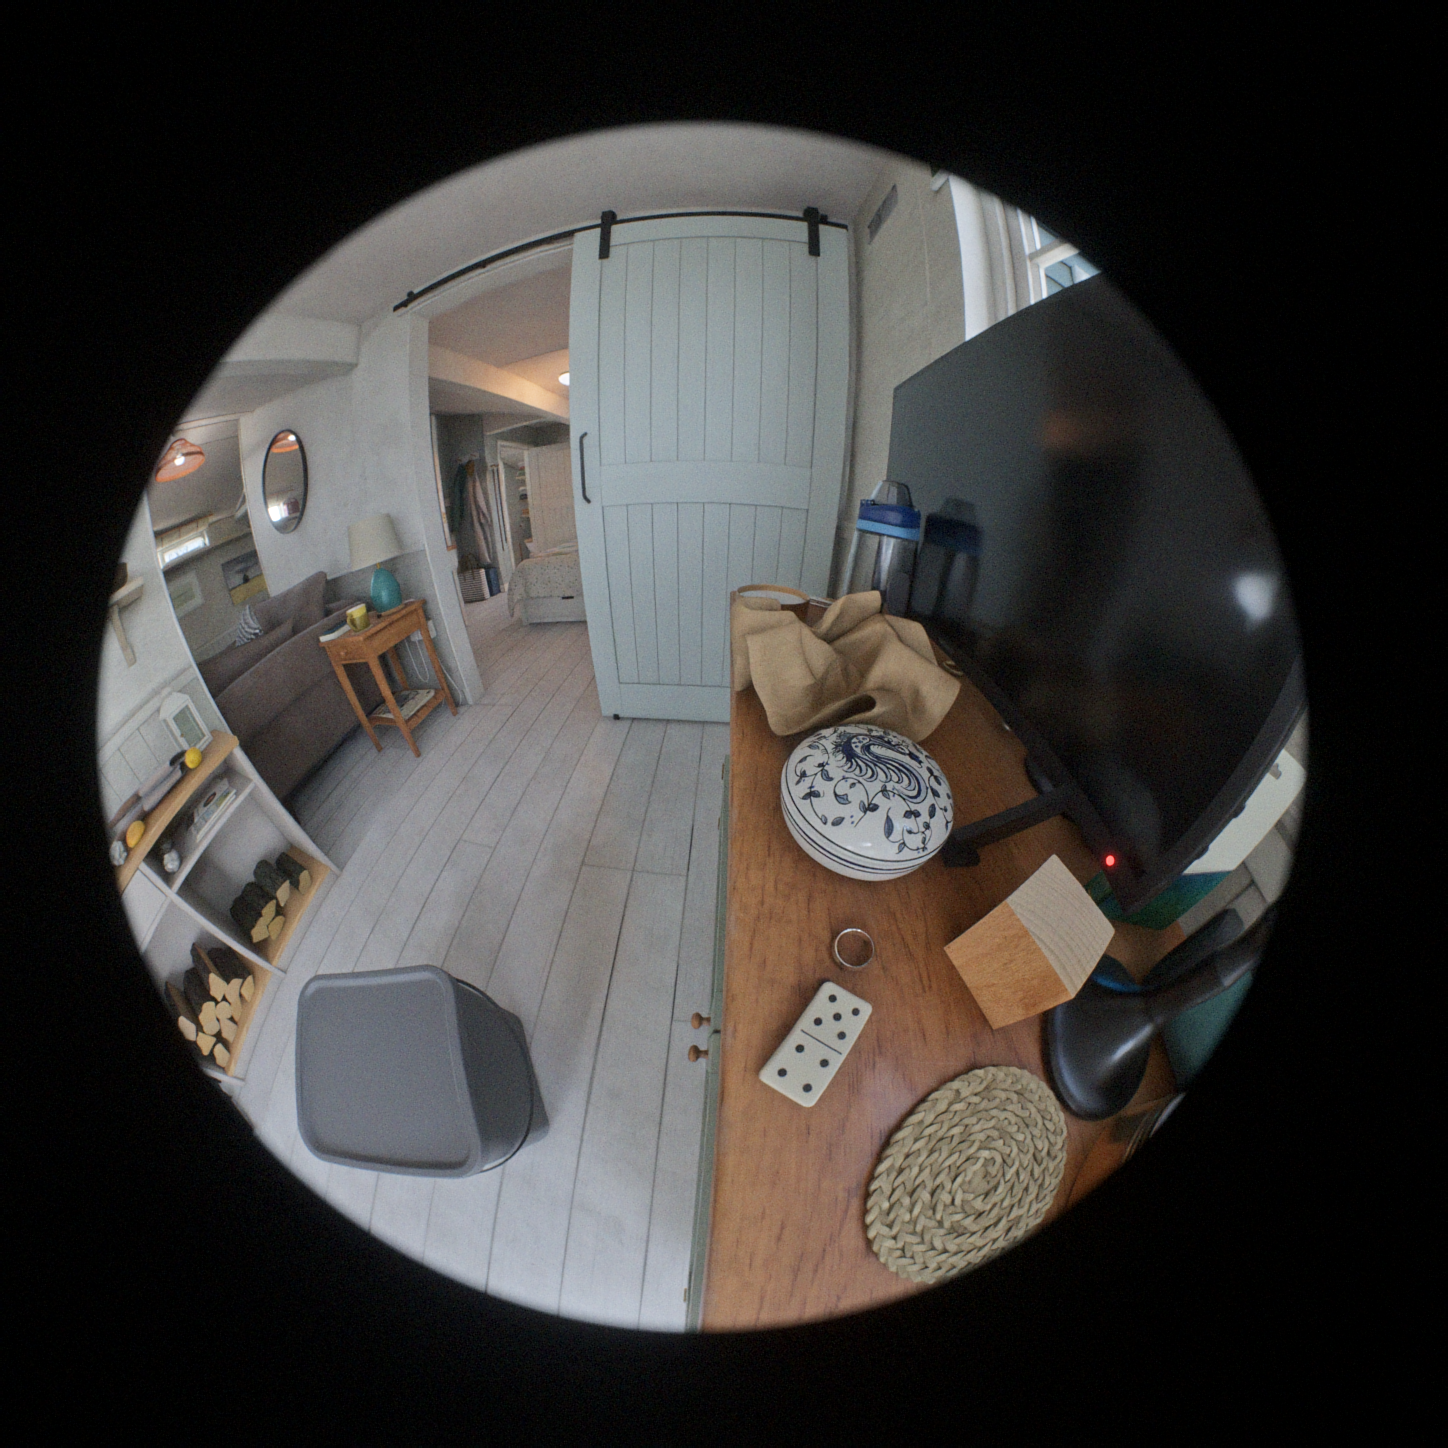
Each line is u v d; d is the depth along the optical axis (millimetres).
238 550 1128
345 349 406
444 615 1314
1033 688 167
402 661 1476
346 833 895
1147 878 65
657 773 1261
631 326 618
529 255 396
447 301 477
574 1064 506
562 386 2052
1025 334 77
